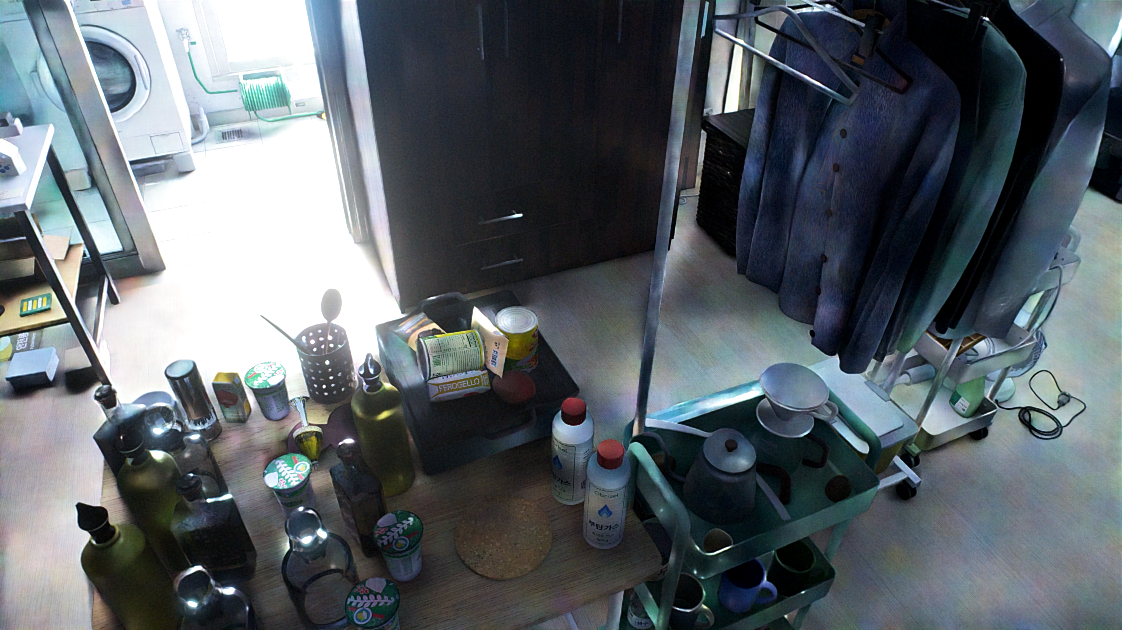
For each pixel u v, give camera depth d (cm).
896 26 120.7
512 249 278.1
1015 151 131.8
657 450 137.5
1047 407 242.8
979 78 117.9
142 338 263.5
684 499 128.9
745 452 122.2
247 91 387.2
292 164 374.3
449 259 269.0
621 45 245.4
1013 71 119.6
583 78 247.1
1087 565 194.5
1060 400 241.9
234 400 131.9
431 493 124.1
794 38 131.3
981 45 115.8
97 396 110.8
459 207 257.5
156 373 249.0
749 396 202.1
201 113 391.9
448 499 123.2
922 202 122.8
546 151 258.4
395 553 103.9
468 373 123.1
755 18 139.8
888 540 200.7
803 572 139.9
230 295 284.9
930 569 193.5
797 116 149.4
